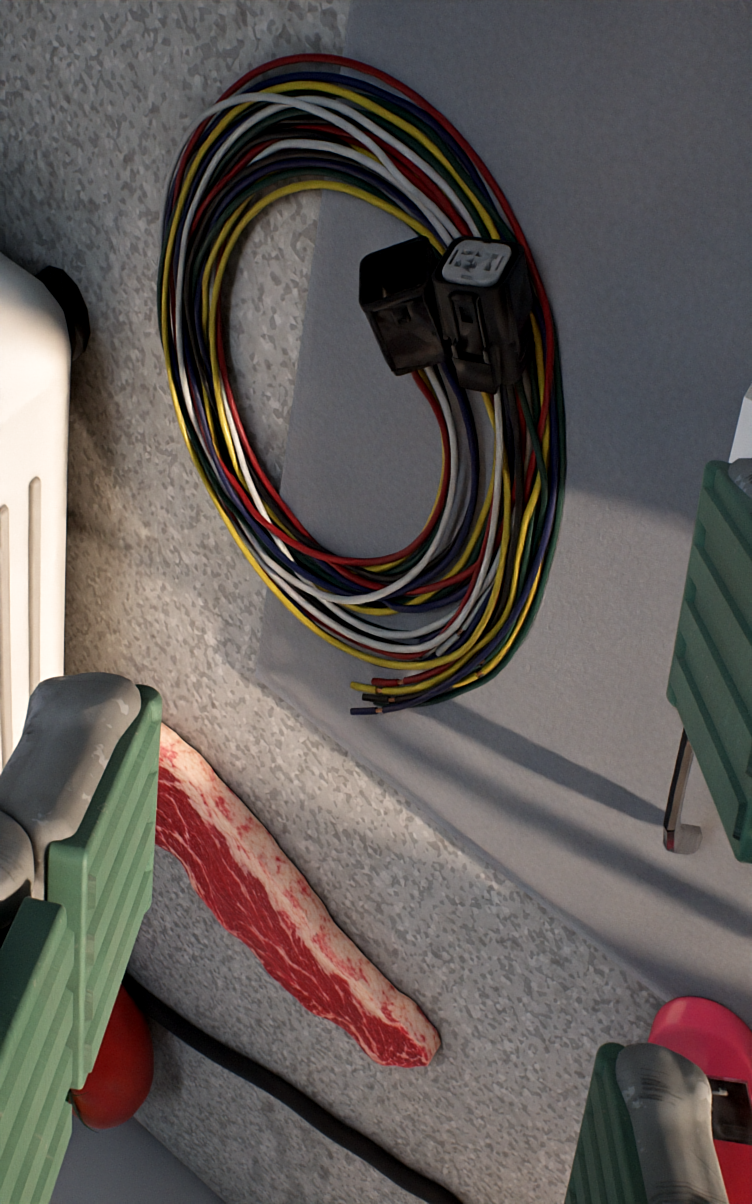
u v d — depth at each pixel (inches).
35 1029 3.59
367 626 13.94
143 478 15.40
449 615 13.19
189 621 16.03
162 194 13.04
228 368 13.84
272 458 14.03
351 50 11.18
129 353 14.63
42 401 14.02
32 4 13.21
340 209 12.00
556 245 10.88
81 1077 4.48
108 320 14.60
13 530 14.54
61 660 16.92
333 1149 19.55
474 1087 16.77
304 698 15.21
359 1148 18.64
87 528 16.44
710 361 10.50
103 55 12.96
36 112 13.86
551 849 13.94
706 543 4.90
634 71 9.79
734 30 9.17
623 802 13.07
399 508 13.15
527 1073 16.01
